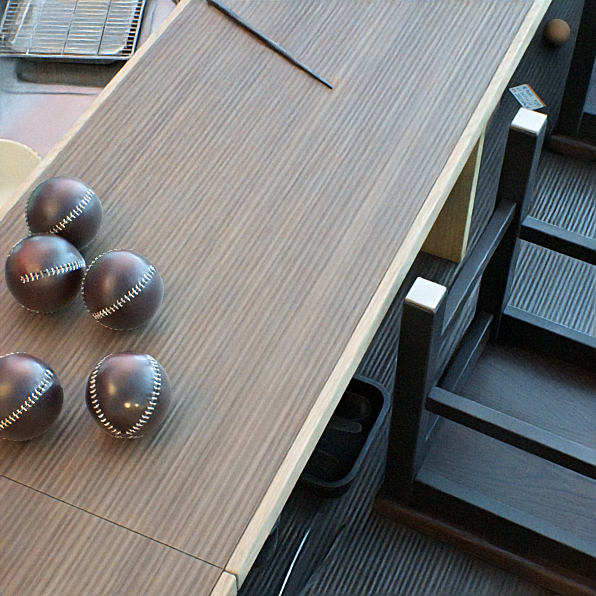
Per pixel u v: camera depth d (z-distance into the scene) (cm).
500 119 186.8
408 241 115.2
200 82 130.7
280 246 114.7
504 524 131.8
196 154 123.1
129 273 103.1
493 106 131.5
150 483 97.4
